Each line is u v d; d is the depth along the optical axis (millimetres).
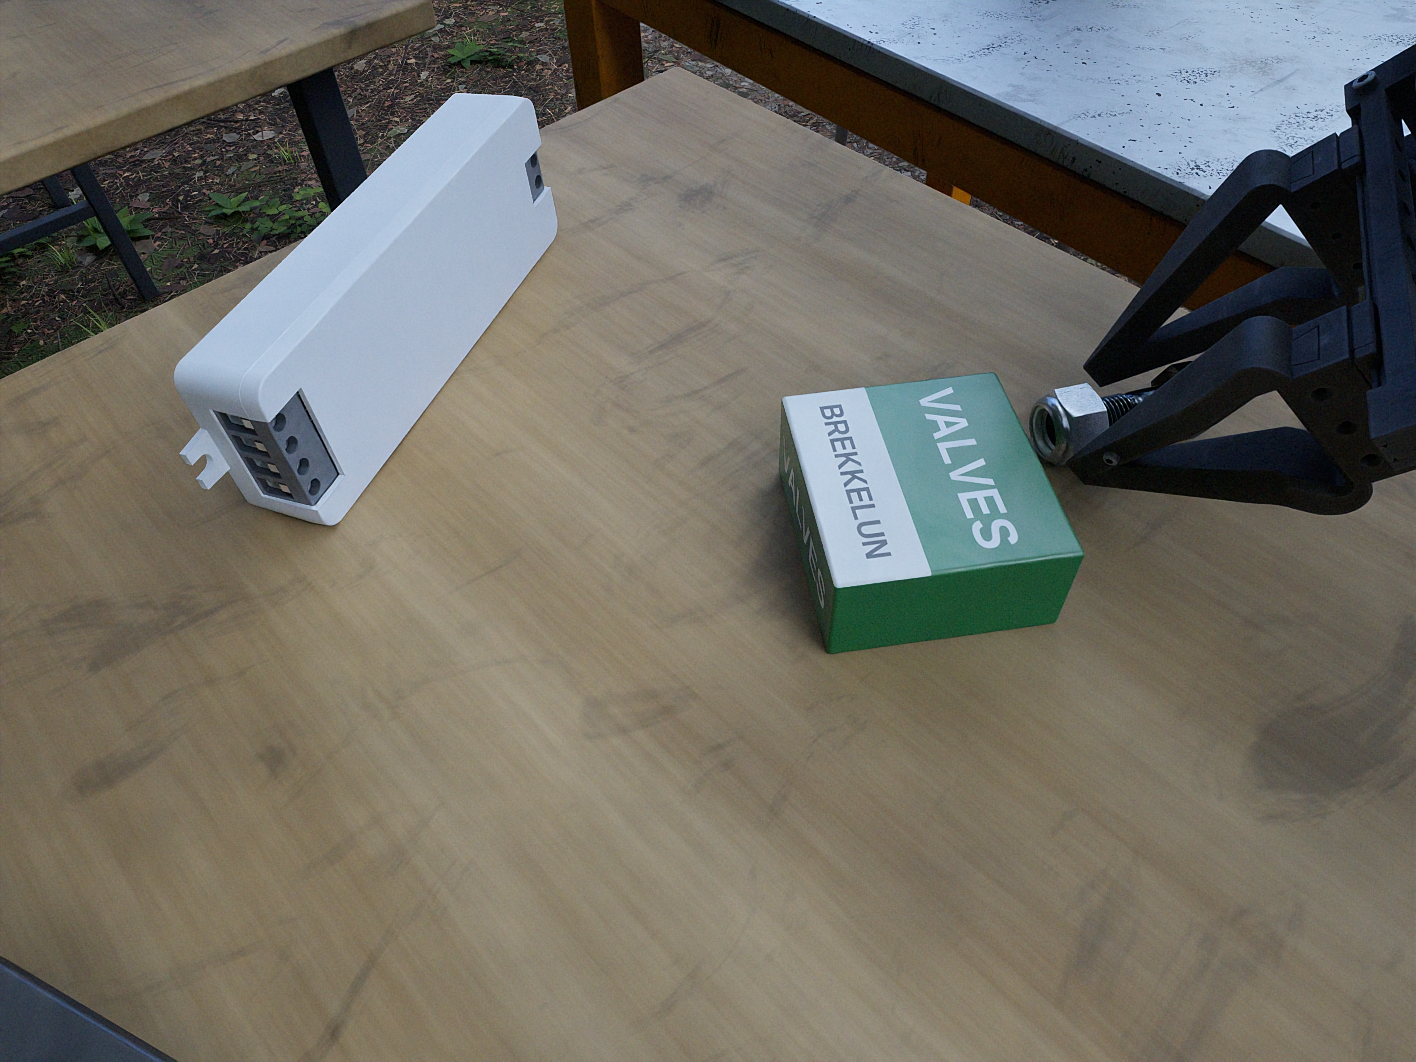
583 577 293
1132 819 241
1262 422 326
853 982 219
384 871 238
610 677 271
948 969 220
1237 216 281
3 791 254
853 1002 217
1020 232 398
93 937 230
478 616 285
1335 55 478
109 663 278
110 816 249
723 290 379
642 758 255
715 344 359
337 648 279
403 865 239
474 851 241
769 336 361
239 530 309
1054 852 236
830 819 243
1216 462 267
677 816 245
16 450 334
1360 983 216
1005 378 343
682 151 444
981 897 230
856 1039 212
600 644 278
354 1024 217
